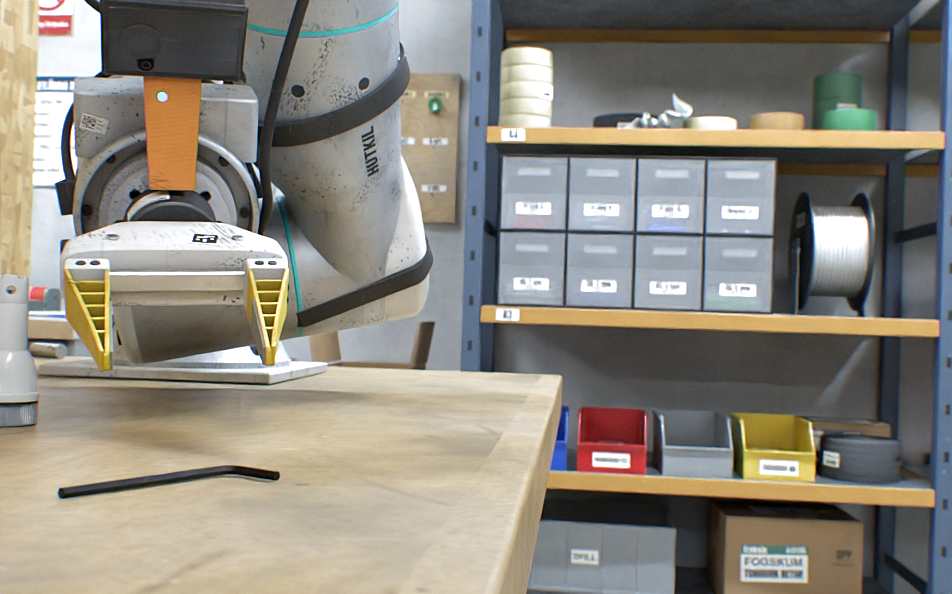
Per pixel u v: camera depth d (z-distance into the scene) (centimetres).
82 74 289.3
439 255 277.8
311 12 57.6
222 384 78.5
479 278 231.6
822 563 230.4
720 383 269.4
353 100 61.6
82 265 46.3
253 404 63.0
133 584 21.6
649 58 272.5
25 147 111.2
